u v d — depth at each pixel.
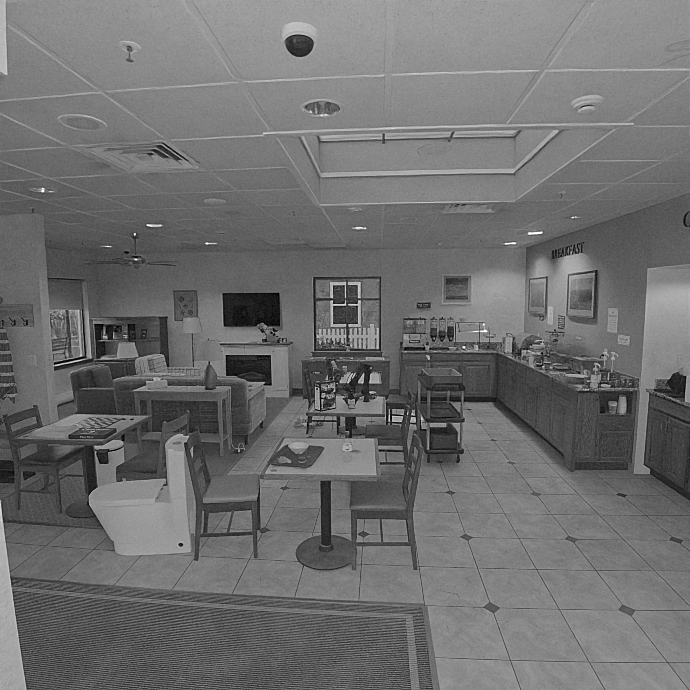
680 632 2.329
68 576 2.884
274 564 3.053
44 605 2.592
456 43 1.519
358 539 3.373
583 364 4.998
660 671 2.080
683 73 1.678
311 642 2.338
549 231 5.972
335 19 1.383
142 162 2.866
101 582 2.830
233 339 8.616
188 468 3.234
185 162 2.947
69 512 3.736
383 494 3.065
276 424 6.500
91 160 2.768
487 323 8.190
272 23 1.399
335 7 1.323
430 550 3.212
